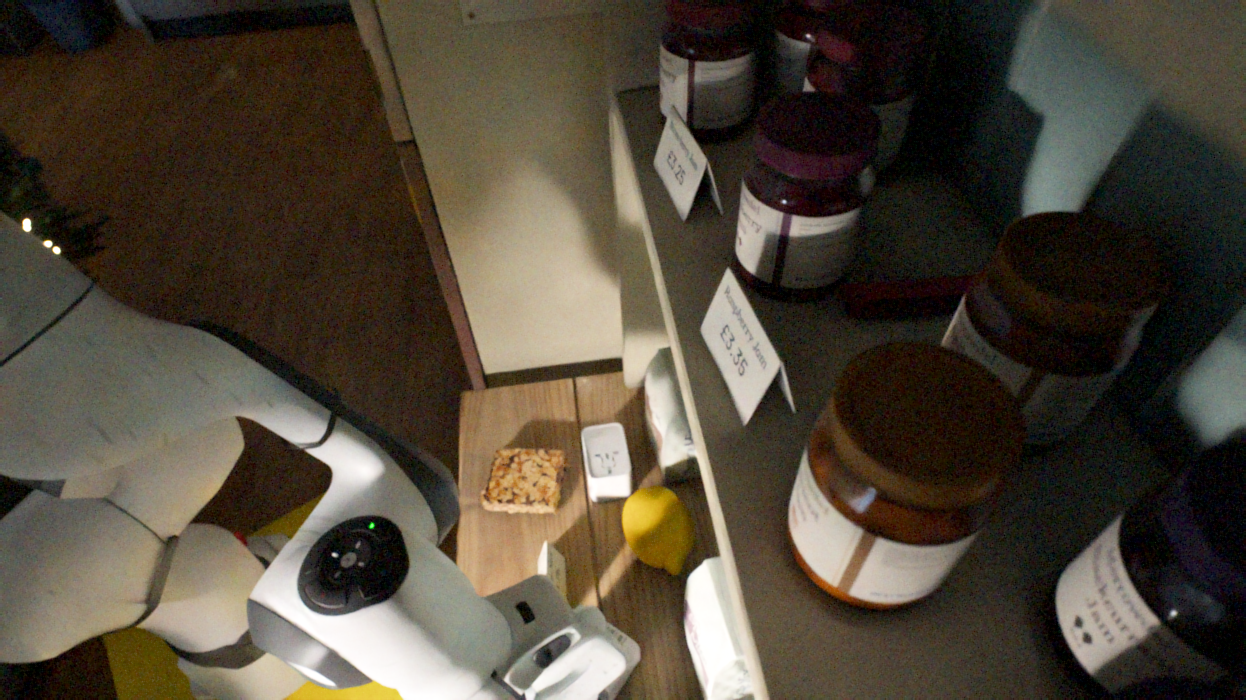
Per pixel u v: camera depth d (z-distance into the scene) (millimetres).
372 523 453
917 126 562
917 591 295
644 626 738
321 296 2419
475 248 822
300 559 473
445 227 794
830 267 420
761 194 401
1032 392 323
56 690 1603
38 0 3651
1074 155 396
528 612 540
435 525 556
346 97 3298
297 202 2777
